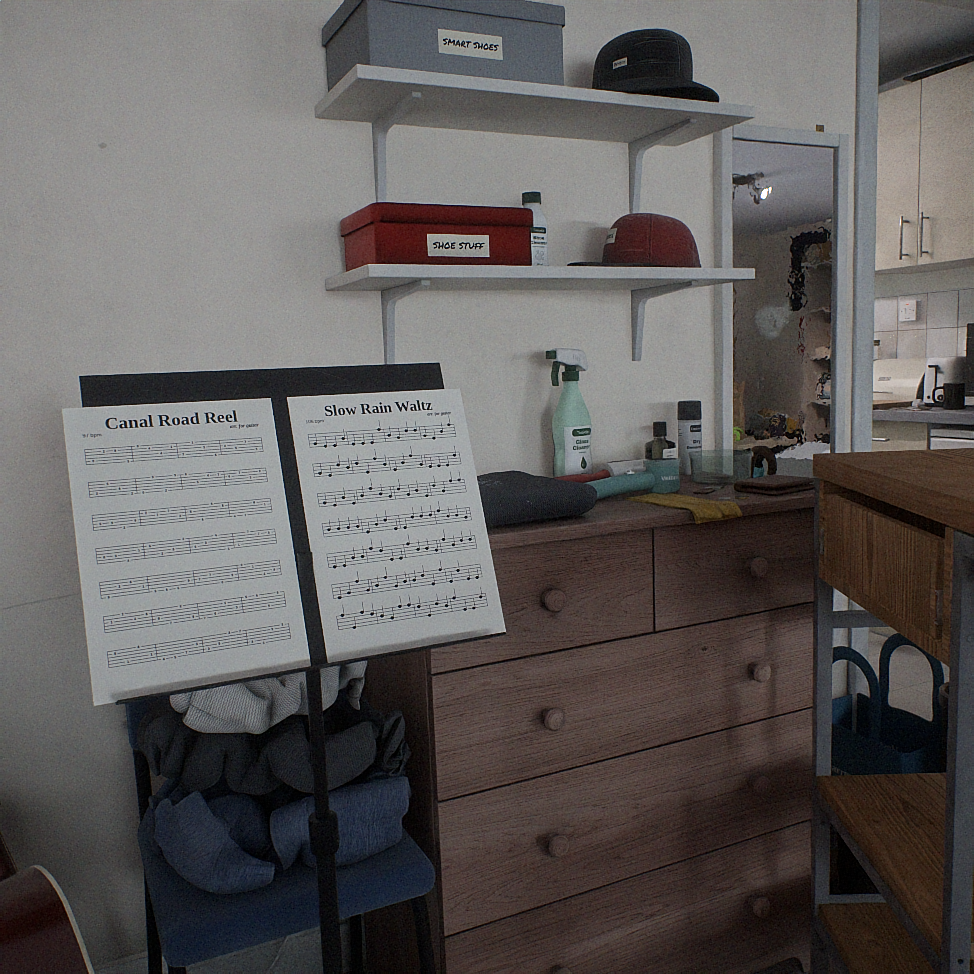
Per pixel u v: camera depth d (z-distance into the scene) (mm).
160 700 1396
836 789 1423
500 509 1359
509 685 1379
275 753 1221
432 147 1690
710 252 1983
